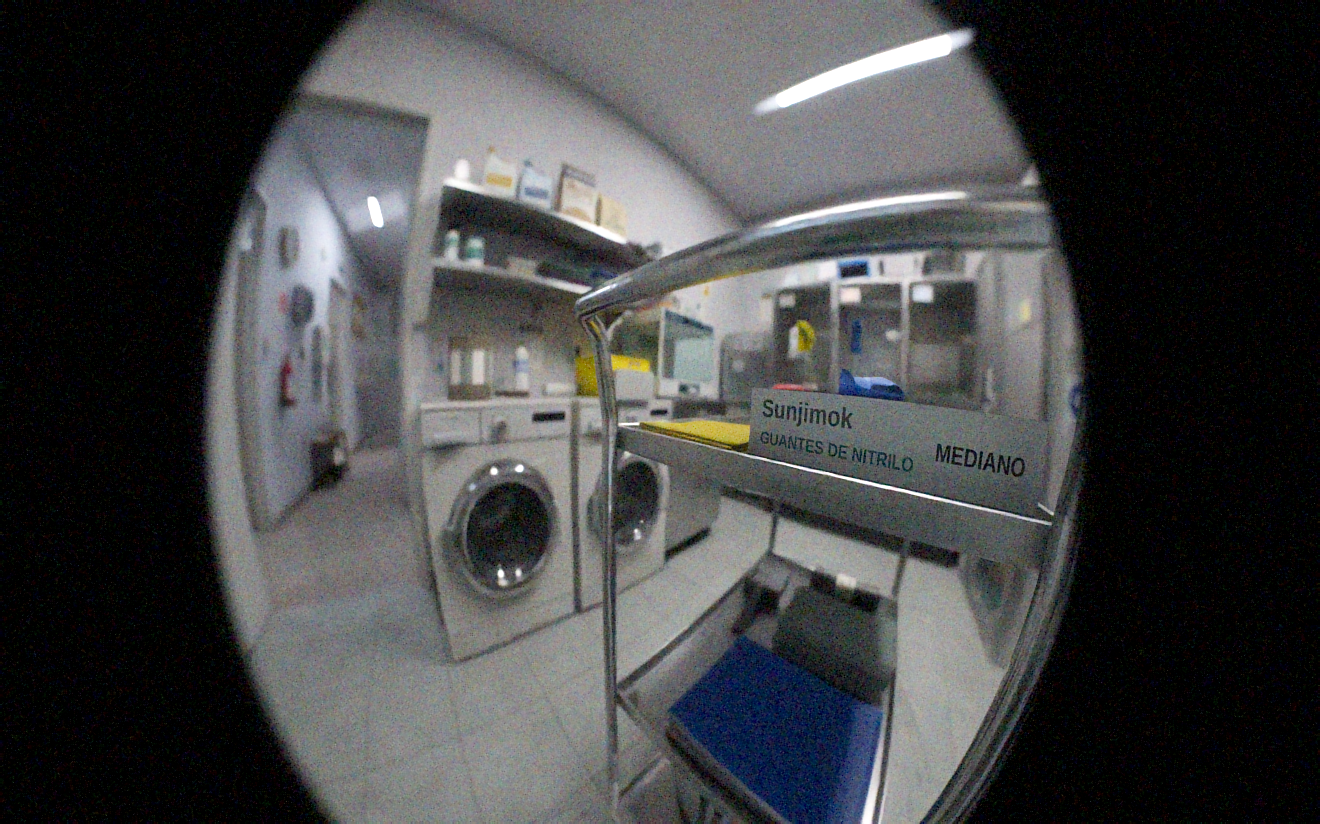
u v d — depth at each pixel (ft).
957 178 4.326
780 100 4.592
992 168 3.339
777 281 9.478
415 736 1.793
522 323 4.876
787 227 0.376
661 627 3.979
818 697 1.114
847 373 0.765
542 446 3.512
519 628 3.422
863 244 0.302
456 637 2.789
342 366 9.384
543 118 4.434
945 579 3.975
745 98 4.922
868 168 5.718
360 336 11.737
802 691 1.172
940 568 4.358
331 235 6.428
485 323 4.396
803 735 0.953
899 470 0.498
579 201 4.715
